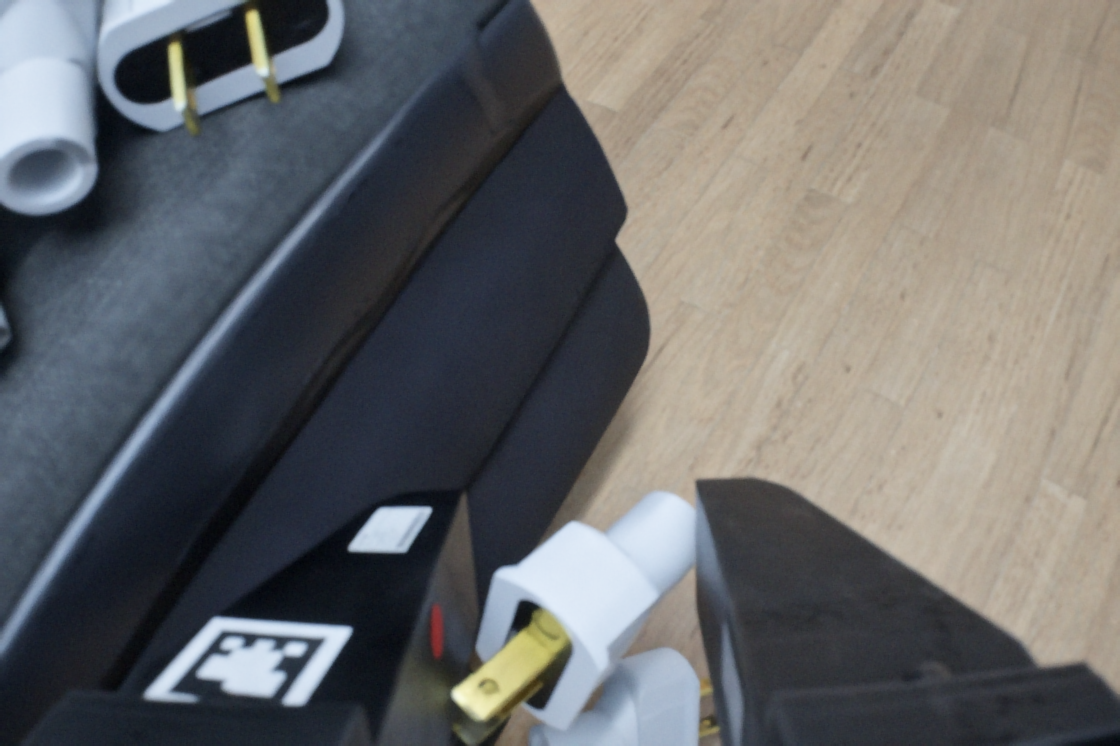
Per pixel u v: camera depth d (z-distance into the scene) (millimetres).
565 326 196
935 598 105
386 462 161
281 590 120
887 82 334
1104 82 318
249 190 129
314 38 128
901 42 344
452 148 151
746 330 290
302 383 140
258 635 107
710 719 229
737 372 284
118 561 120
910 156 314
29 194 109
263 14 121
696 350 290
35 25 105
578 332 205
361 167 138
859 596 108
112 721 78
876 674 91
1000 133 313
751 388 280
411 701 102
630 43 366
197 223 125
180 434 124
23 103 103
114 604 121
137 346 120
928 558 244
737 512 136
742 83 344
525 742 239
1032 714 71
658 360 290
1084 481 245
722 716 118
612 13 377
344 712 81
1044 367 265
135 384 120
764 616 106
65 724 77
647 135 338
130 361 119
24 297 119
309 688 96
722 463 270
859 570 115
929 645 95
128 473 119
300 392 141
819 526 129
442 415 169
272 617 112
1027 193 298
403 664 100
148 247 122
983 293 282
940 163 310
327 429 150
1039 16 342
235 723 79
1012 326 274
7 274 121
